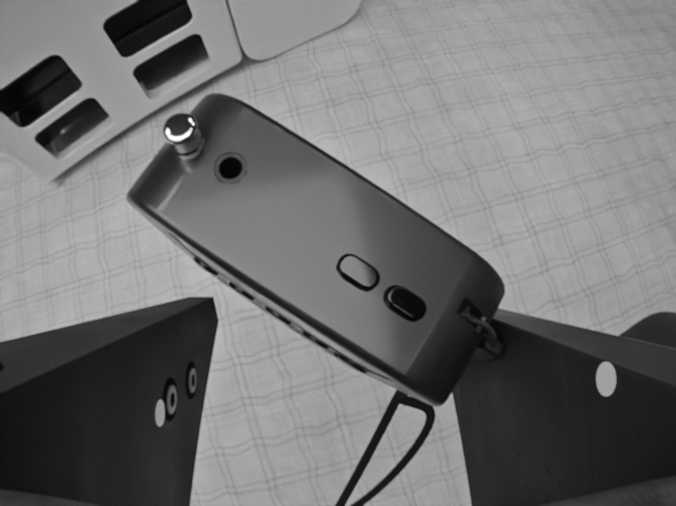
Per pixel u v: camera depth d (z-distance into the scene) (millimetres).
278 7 303
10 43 195
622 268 306
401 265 67
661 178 327
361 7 373
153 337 69
